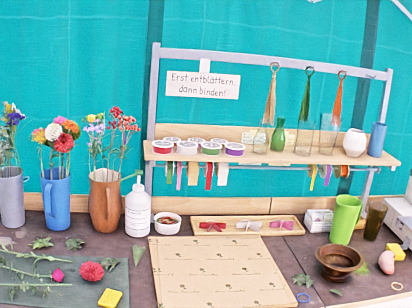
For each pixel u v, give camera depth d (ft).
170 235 5.750
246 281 4.779
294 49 6.491
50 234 5.392
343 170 6.149
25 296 4.085
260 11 6.226
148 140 5.741
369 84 7.002
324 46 6.538
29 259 4.750
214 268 4.992
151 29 5.795
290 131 6.060
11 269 4.221
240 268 5.027
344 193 7.713
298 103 6.800
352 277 5.023
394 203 6.337
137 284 4.637
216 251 5.359
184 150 5.314
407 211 6.072
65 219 5.512
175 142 5.556
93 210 5.464
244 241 5.647
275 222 6.192
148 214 5.581
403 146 7.494
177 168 5.682
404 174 7.734
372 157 5.950
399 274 5.074
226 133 5.915
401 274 5.072
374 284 4.868
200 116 6.689
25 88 6.018
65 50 5.947
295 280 4.884
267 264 5.150
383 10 6.552
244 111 6.828
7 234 5.210
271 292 4.601
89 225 5.757
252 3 6.200
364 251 5.648
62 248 5.122
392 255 5.167
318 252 5.033
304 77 6.658
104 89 6.193
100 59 6.022
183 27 6.192
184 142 5.467
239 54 5.545
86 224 5.773
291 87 6.709
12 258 4.702
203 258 5.180
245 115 6.850
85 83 6.181
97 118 5.400
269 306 4.371
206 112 6.681
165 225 5.675
